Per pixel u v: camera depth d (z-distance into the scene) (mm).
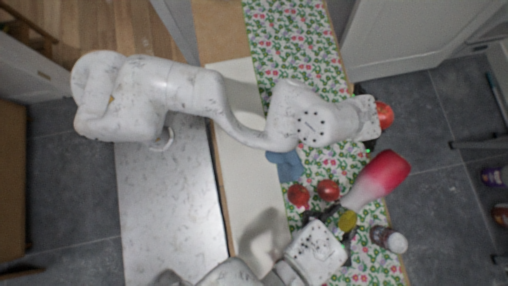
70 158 1599
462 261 1492
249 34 912
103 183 1567
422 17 1210
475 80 1758
